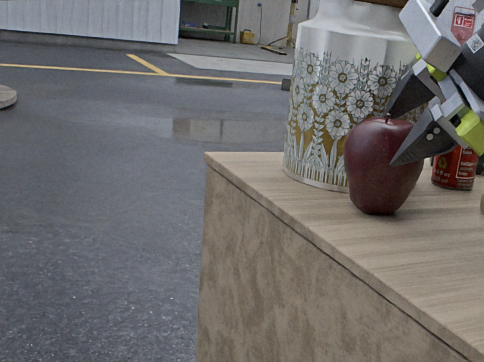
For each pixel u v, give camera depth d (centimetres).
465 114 56.2
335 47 65.8
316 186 70.2
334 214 62.3
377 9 66.2
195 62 901.0
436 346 44.8
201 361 83.5
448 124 56.3
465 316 45.3
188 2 1275.7
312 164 69.8
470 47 58.4
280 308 63.9
